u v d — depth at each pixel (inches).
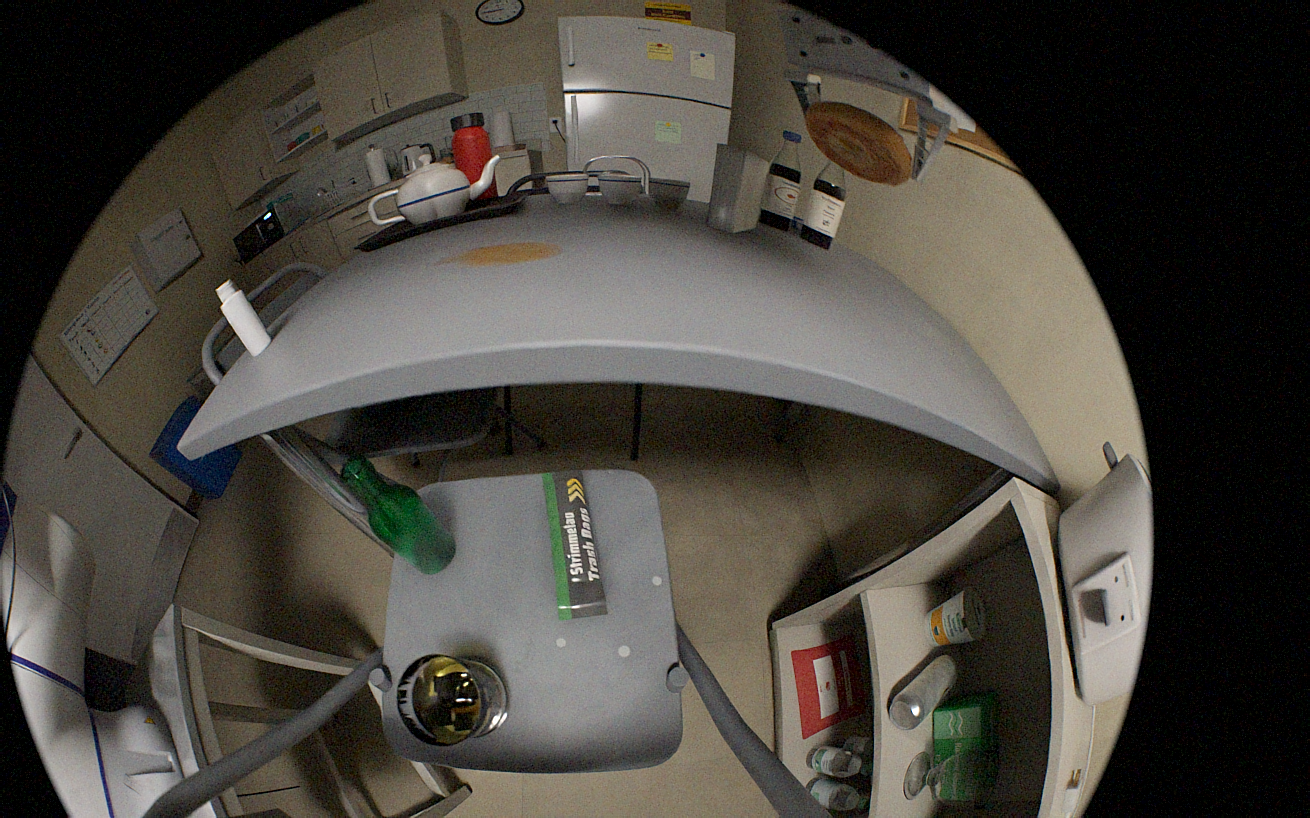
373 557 35.65
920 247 9.38
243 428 5.96
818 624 26.59
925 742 10.40
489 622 14.21
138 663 5.76
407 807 23.26
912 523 20.02
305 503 40.19
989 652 9.44
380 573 34.71
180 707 5.41
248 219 26.91
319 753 20.94
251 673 28.58
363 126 18.81
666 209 12.80
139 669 5.63
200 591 34.04
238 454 47.03
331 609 32.82
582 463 40.02
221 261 27.18
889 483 22.98
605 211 11.72
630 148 26.52
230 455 44.61
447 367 5.44
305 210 35.09
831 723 21.84
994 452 4.68
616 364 5.44
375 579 34.39
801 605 30.92
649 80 13.17
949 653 12.63
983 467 11.10
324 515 38.90
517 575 15.14
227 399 6.23
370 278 8.89
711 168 27.52
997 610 9.37
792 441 41.14
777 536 34.68
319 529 37.92
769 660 28.74
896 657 13.46
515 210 13.24
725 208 9.13
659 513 16.27
